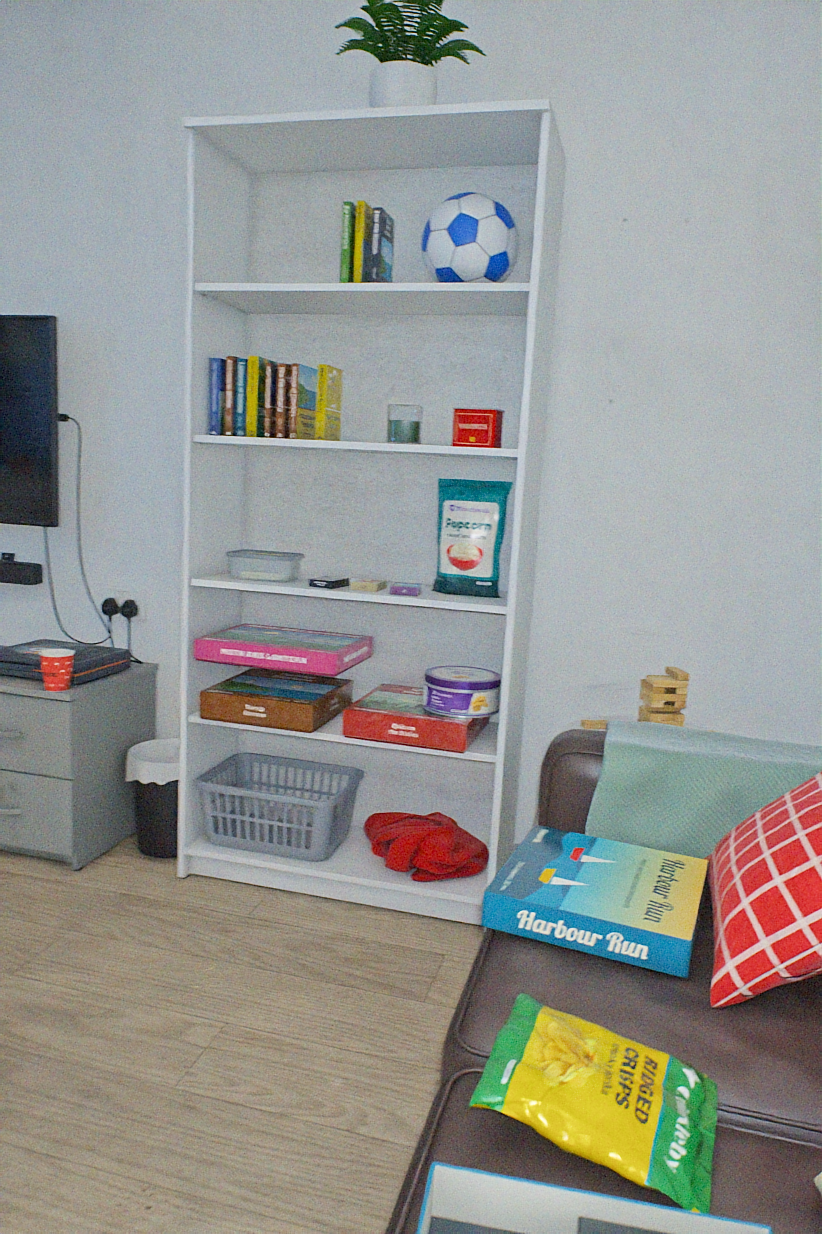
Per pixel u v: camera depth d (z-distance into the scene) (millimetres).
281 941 1988
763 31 1957
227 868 2252
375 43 1945
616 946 1117
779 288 2019
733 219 2023
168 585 2524
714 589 2145
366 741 2087
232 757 2428
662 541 2161
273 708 2117
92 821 2310
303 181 2230
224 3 2254
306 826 2175
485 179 2117
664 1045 957
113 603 2543
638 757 1448
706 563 2141
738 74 1981
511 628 1948
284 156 2119
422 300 2015
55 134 2422
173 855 2372
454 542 2084
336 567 2349
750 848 1140
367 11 1982
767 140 1984
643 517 2164
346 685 2317
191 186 1997
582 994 1041
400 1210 751
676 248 2062
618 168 2071
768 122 1979
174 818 2347
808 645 2108
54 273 2480
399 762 2379
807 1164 809
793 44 1946
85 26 2357
